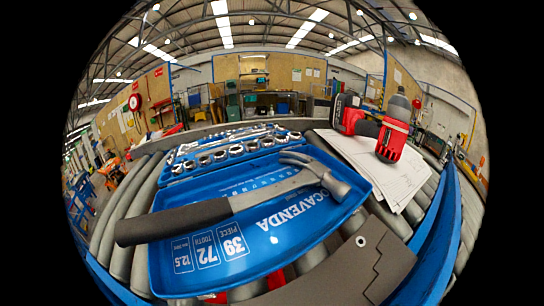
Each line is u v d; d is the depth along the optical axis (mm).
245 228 134
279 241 122
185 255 93
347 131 311
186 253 96
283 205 164
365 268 80
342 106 302
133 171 233
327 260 99
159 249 84
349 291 64
